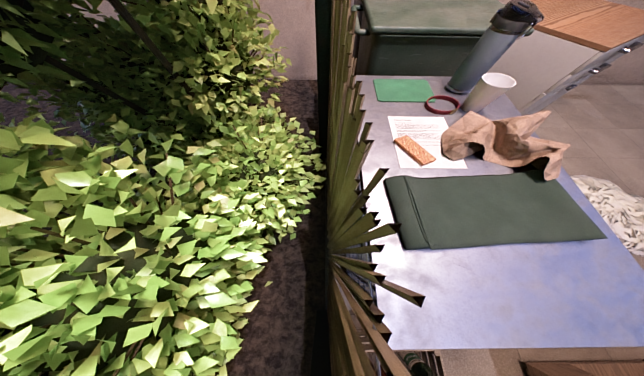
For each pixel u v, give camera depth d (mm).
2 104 1681
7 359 152
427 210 406
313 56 1727
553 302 345
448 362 857
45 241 257
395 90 657
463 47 745
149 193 330
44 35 421
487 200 437
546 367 793
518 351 882
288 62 802
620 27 968
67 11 411
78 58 429
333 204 524
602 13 1062
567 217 398
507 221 406
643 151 1536
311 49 1668
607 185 1302
